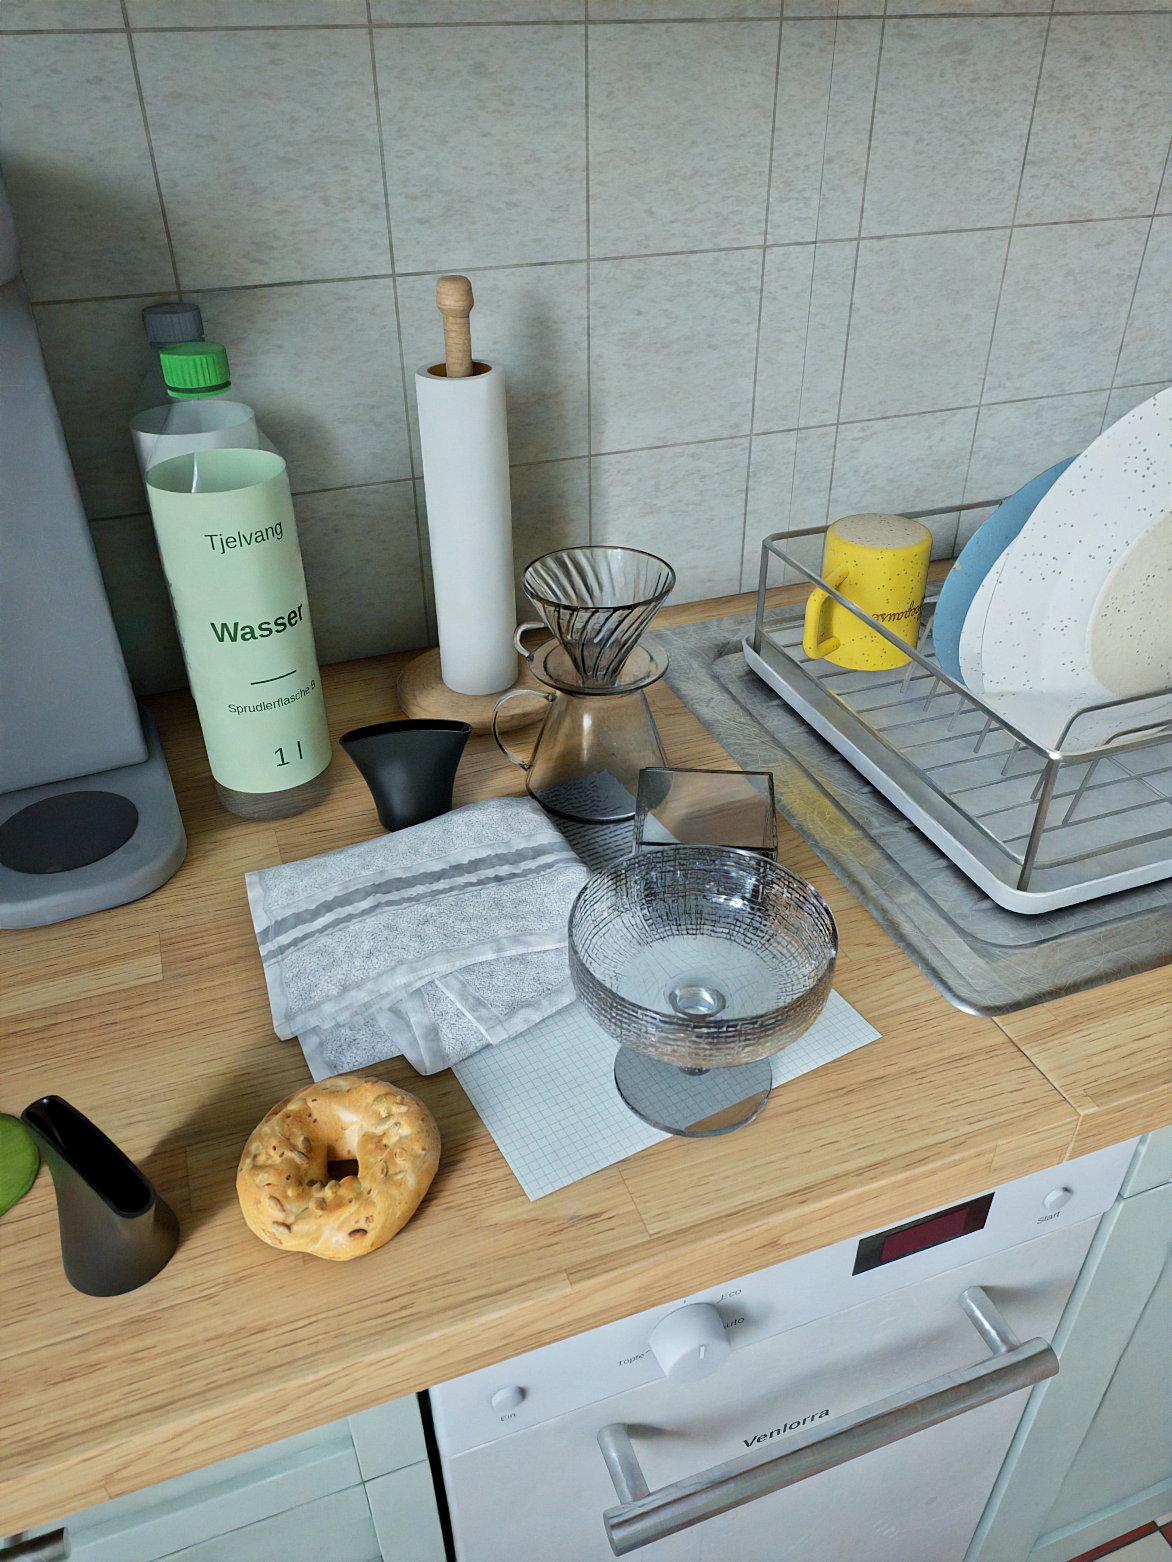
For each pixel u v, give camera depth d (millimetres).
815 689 919
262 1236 501
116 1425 444
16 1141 555
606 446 948
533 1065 593
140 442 752
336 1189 503
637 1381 630
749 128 853
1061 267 1006
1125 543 641
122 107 717
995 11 870
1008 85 903
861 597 845
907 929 672
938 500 1095
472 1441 603
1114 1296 803
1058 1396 869
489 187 813
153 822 746
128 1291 490
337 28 733
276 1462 566
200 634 700
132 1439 441
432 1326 476
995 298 1000
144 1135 560
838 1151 547
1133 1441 1014
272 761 750
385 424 877
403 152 783
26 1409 450
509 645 883
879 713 886
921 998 631
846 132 879
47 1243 511
